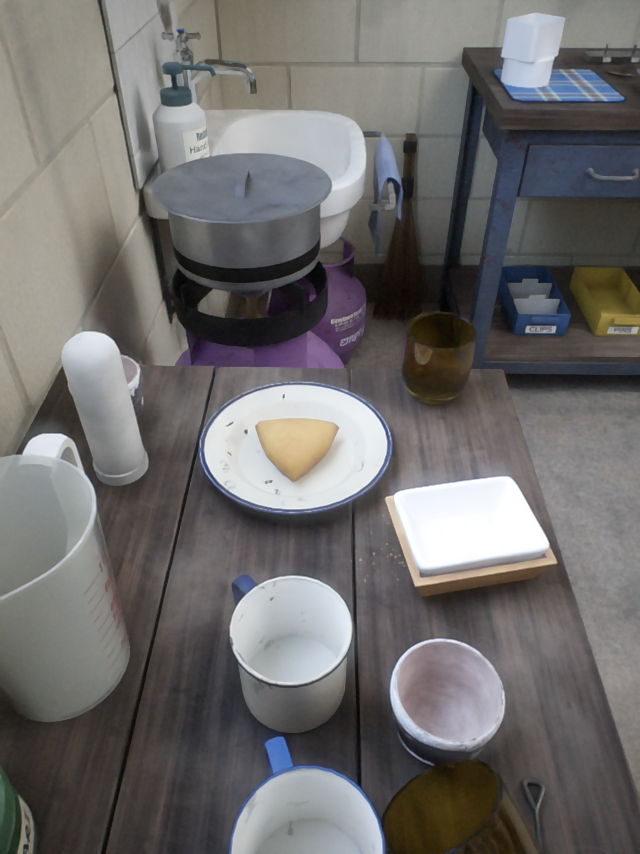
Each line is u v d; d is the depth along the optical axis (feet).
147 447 2.291
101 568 1.400
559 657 1.700
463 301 7.081
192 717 1.581
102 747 1.528
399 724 1.429
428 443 2.310
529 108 4.729
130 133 3.448
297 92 6.489
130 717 1.582
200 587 1.859
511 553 1.748
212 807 1.433
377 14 6.034
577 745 1.534
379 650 1.714
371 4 5.982
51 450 1.511
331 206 3.749
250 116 4.708
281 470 2.146
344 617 1.505
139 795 1.451
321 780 1.256
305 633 1.716
